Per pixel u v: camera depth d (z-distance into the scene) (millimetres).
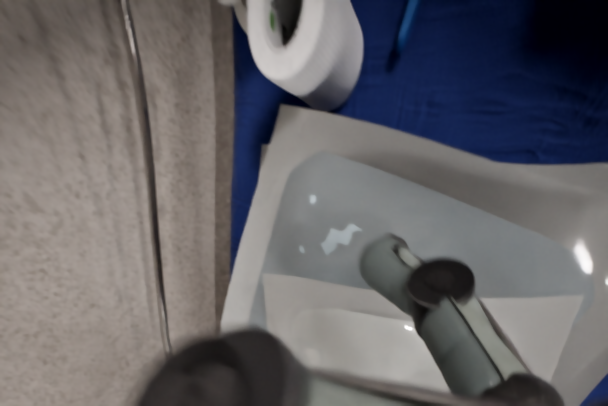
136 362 375
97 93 209
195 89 276
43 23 178
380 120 185
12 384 239
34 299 230
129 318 337
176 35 243
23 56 175
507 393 50
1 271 200
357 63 167
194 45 259
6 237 195
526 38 145
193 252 385
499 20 146
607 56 140
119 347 340
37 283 227
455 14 150
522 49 147
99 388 335
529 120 156
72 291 259
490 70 153
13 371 236
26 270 215
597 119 148
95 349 310
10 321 219
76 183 221
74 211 229
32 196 199
